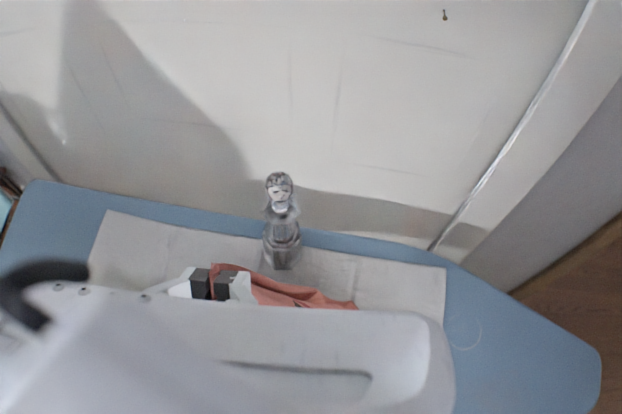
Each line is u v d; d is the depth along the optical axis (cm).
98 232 53.2
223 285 18.8
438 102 40.0
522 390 44.7
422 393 9.5
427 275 52.3
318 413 8.6
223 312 14.5
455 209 58.6
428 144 46.5
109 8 33.7
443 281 51.9
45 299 13.9
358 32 34.0
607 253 148.4
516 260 76.3
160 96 45.9
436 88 38.3
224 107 46.4
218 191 65.8
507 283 88.9
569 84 31.7
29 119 54.0
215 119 48.7
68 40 37.9
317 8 32.3
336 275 52.1
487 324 49.4
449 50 33.7
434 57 34.8
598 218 56.6
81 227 53.8
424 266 53.0
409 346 12.6
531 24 28.6
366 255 53.8
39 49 39.2
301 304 30.0
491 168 47.1
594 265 145.6
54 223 53.8
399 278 52.1
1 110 50.9
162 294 17.0
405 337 13.1
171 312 14.2
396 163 51.0
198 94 44.9
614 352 126.1
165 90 44.8
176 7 33.5
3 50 39.1
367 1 30.8
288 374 11.7
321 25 33.9
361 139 47.9
